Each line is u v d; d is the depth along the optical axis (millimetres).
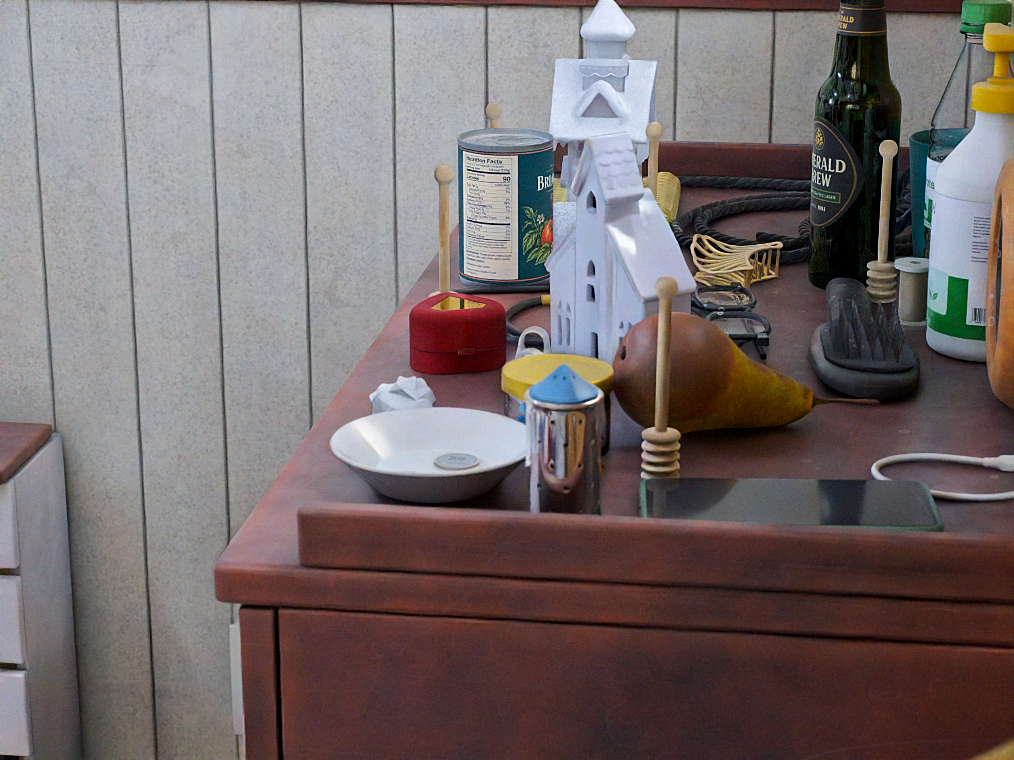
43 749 2172
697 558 1049
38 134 2110
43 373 2181
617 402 1325
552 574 1062
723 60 1999
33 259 2147
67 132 2105
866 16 1512
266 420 2162
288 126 2073
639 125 1601
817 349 1370
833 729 1065
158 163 2102
